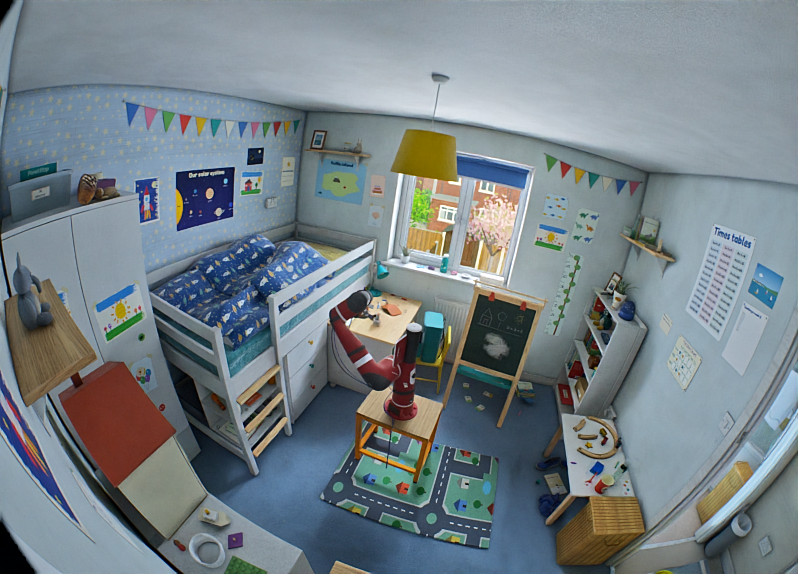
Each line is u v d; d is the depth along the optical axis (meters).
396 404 1.751
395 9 0.590
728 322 1.064
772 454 0.853
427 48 0.858
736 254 1.076
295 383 2.004
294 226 3.127
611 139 1.568
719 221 1.252
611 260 2.593
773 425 1.148
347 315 1.601
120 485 0.344
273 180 2.653
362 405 1.797
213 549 0.507
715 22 0.243
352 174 2.907
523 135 2.448
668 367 1.519
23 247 0.375
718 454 0.815
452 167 1.252
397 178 2.826
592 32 0.499
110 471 0.333
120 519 0.333
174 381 1.801
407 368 1.680
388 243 3.036
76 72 0.456
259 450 1.554
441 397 2.728
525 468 2.029
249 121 2.101
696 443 1.016
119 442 0.408
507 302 2.418
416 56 0.954
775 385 0.640
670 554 1.081
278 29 0.698
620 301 2.131
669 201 1.883
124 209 0.900
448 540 1.410
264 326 1.598
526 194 2.763
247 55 0.923
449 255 3.132
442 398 2.717
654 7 0.308
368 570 1.148
